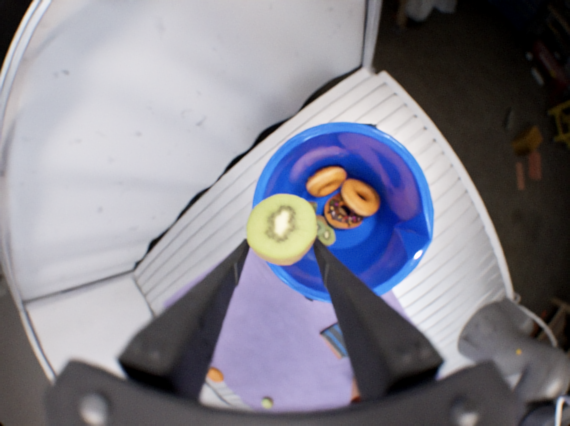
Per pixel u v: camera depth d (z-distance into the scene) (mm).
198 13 160
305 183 502
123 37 128
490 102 988
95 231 370
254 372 620
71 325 378
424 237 258
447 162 442
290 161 323
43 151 137
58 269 334
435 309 458
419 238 267
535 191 882
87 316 464
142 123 270
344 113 524
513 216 988
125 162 297
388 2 1140
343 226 456
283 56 326
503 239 1026
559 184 728
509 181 991
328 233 502
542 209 850
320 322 550
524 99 824
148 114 263
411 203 283
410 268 245
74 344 342
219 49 238
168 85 241
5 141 67
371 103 491
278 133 563
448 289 454
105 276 607
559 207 740
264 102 436
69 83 116
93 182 272
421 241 258
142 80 199
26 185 138
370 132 256
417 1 710
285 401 595
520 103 855
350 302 70
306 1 224
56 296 366
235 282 109
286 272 297
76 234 315
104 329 496
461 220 436
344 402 533
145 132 291
